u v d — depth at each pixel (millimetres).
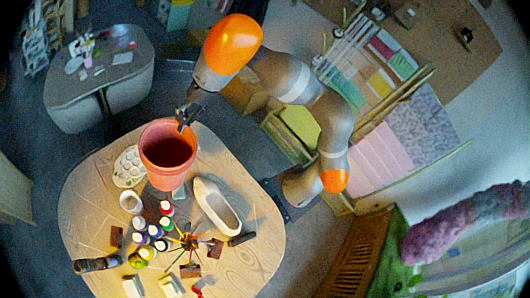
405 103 1171
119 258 447
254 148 2014
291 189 1081
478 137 815
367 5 986
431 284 1716
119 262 435
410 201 1630
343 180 789
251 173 1842
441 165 1223
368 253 1485
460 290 594
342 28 1106
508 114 436
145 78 1041
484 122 716
